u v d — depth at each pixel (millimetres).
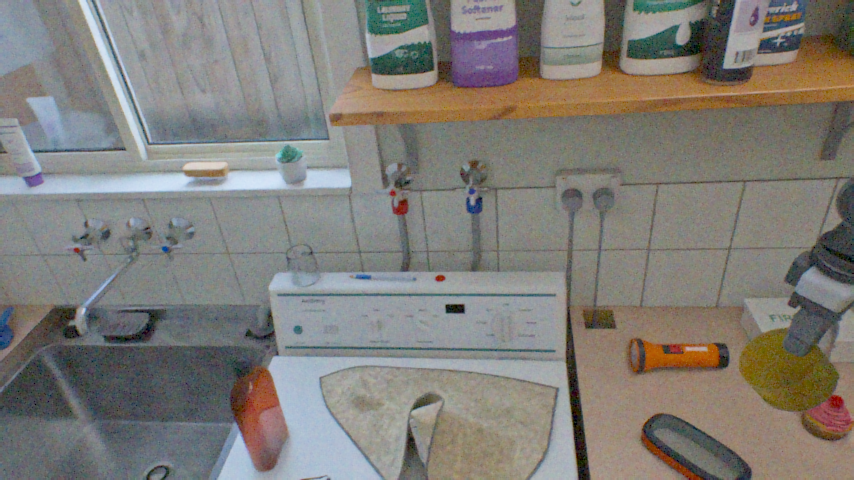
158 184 1334
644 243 1259
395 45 950
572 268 1314
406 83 982
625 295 1339
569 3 893
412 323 1243
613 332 1288
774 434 1054
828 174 1139
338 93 1141
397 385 1173
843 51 931
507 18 908
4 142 1329
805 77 869
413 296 1221
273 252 1388
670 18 883
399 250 1341
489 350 1240
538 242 1287
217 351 1429
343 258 1372
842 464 1002
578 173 1167
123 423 1593
